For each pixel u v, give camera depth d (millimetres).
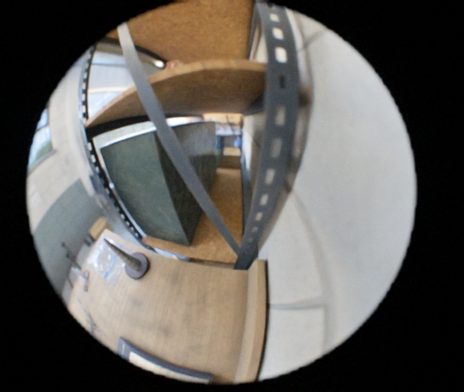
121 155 190
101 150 185
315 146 89
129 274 192
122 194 271
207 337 99
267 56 52
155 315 125
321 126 73
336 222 58
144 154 185
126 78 1033
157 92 120
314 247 82
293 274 98
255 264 190
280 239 163
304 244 96
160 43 130
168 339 76
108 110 103
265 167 128
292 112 86
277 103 84
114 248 160
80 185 864
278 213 189
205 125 454
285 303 88
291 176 149
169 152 134
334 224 60
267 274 179
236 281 223
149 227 354
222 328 121
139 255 249
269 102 85
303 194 115
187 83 110
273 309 104
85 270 128
